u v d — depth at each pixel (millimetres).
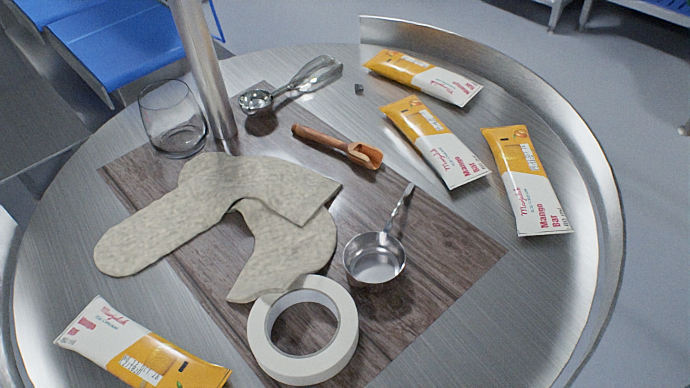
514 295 553
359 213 649
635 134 1848
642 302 1387
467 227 621
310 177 690
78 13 1029
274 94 803
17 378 525
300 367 488
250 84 866
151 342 517
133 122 817
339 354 494
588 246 590
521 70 768
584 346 1314
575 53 2229
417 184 678
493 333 525
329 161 720
